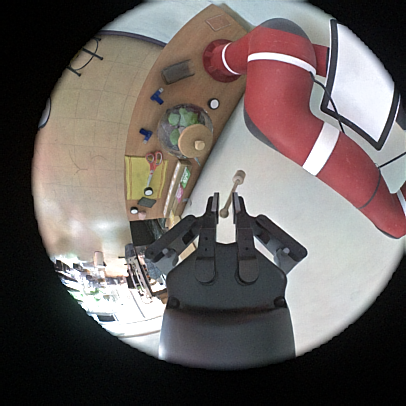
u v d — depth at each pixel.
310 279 0.213
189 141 0.269
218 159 0.556
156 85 0.247
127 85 0.550
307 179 0.286
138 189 0.451
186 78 0.286
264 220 0.095
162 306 2.744
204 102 0.394
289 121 0.151
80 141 0.462
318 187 0.261
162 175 0.498
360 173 0.087
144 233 1.277
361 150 0.088
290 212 0.316
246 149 0.446
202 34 0.170
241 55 0.185
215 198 0.129
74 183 0.542
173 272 0.052
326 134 0.121
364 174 0.082
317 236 0.242
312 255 0.238
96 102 0.414
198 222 0.100
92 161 0.683
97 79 0.269
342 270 0.142
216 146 0.572
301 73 0.094
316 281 0.194
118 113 0.666
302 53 0.068
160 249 0.065
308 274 0.226
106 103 0.507
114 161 0.909
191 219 0.096
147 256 0.057
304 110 0.138
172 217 0.608
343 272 0.136
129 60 0.374
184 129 0.249
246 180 0.441
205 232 0.079
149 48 0.398
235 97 0.450
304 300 0.189
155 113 0.312
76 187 0.581
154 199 0.554
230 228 0.482
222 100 0.429
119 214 1.317
